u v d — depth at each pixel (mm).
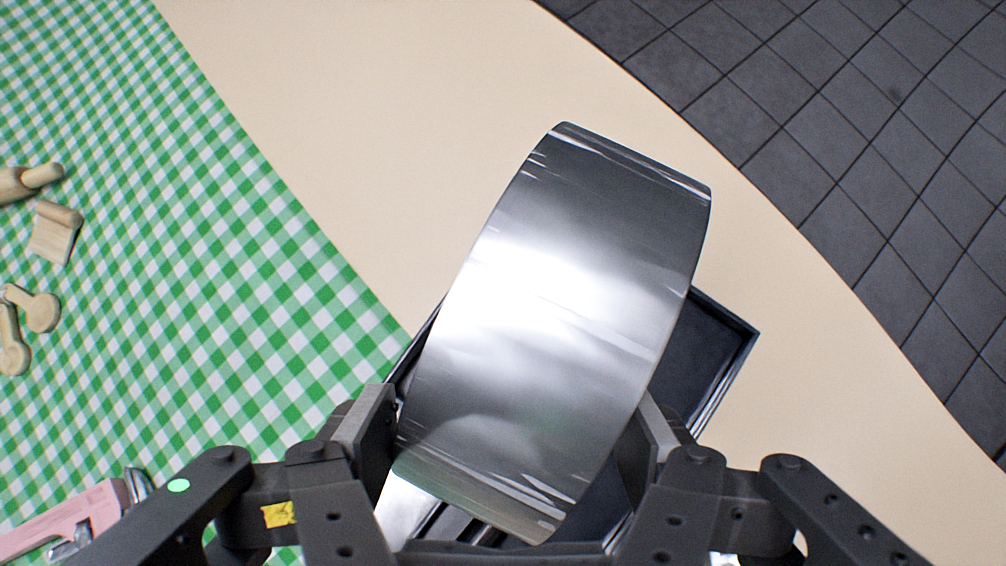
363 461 110
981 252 1071
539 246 118
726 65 1225
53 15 511
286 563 353
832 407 353
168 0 497
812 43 1231
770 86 1205
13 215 446
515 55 434
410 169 416
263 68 453
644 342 113
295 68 449
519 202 122
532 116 419
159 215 426
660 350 112
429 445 128
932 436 339
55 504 373
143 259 418
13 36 508
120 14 500
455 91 429
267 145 432
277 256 407
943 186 1117
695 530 69
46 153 461
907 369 353
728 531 94
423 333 357
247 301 400
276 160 428
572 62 429
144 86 466
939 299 1055
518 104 422
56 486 376
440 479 136
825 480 87
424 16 451
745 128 1182
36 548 365
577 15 1283
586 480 117
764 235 385
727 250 384
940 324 1042
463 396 119
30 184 427
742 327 348
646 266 118
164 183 433
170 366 393
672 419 128
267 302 399
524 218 120
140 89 466
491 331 116
